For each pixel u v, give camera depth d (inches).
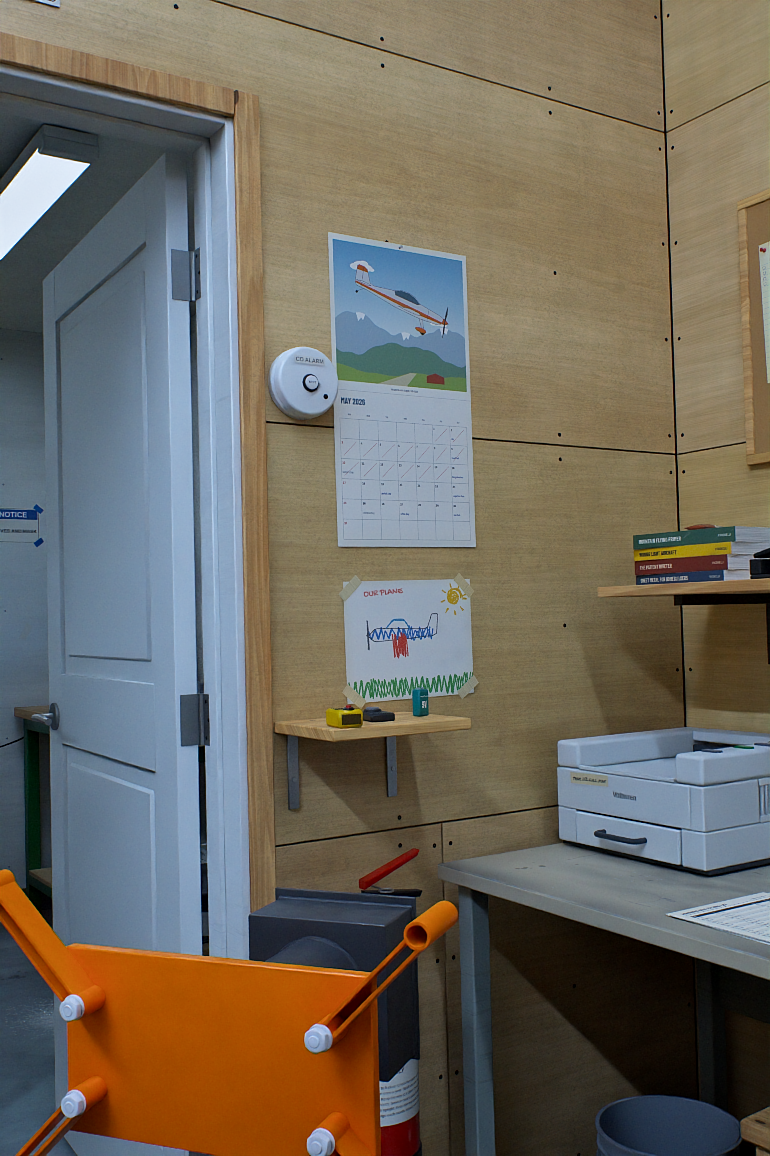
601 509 93.21
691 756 74.88
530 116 90.81
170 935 79.98
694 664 96.59
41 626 191.41
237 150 76.10
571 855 82.10
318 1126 36.20
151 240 82.59
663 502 97.10
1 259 154.35
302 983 37.68
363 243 81.67
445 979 83.20
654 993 94.16
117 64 71.79
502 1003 85.67
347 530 79.96
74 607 100.78
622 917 65.28
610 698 92.89
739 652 92.60
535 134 91.02
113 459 91.00
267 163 77.84
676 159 98.06
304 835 77.26
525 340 89.58
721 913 64.90
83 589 98.37
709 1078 91.78
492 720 86.29
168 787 80.17
